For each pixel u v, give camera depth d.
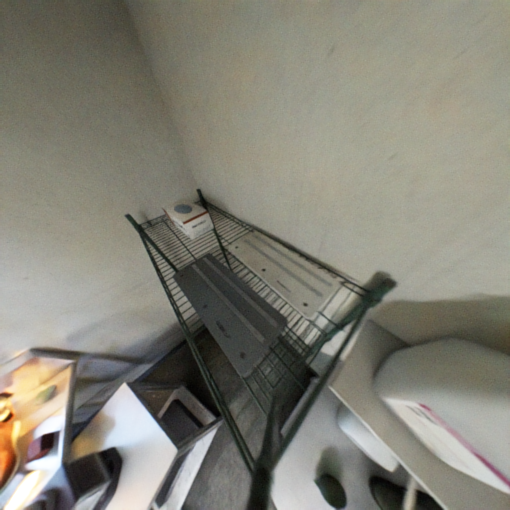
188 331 0.363
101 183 0.637
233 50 0.302
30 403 0.783
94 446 0.699
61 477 0.515
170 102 0.603
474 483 0.239
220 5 0.273
